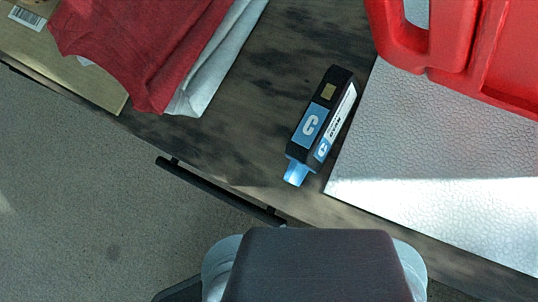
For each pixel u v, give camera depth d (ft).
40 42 1.804
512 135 1.137
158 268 3.560
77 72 1.670
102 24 1.688
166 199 3.836
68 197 4.113
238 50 1.492
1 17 1.954
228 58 1.472
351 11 1.471
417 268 0.484
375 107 1.288
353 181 1.208
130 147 4.181
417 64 1.173
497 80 1.119
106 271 3.665
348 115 1.301
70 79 1.664
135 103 1.534
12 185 4.358
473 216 1.075
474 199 1.093
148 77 1.505
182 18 1.577
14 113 4.796
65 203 4.092
